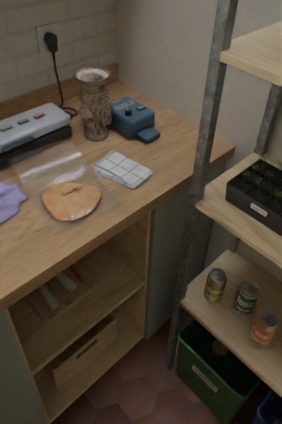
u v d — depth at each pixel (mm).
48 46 1205
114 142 1191
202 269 1642
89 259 1373
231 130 1200
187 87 1259
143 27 1288
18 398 1047
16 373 976
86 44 1336
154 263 1254
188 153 1167
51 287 1256
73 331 1164
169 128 1269
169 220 1177
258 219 910
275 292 1292
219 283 1175
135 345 1661
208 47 1126
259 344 1124
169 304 1558
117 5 1334
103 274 1327
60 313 1196
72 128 1239
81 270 1313
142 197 1006
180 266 1149
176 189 1067
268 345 1149
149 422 1438
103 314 1212
